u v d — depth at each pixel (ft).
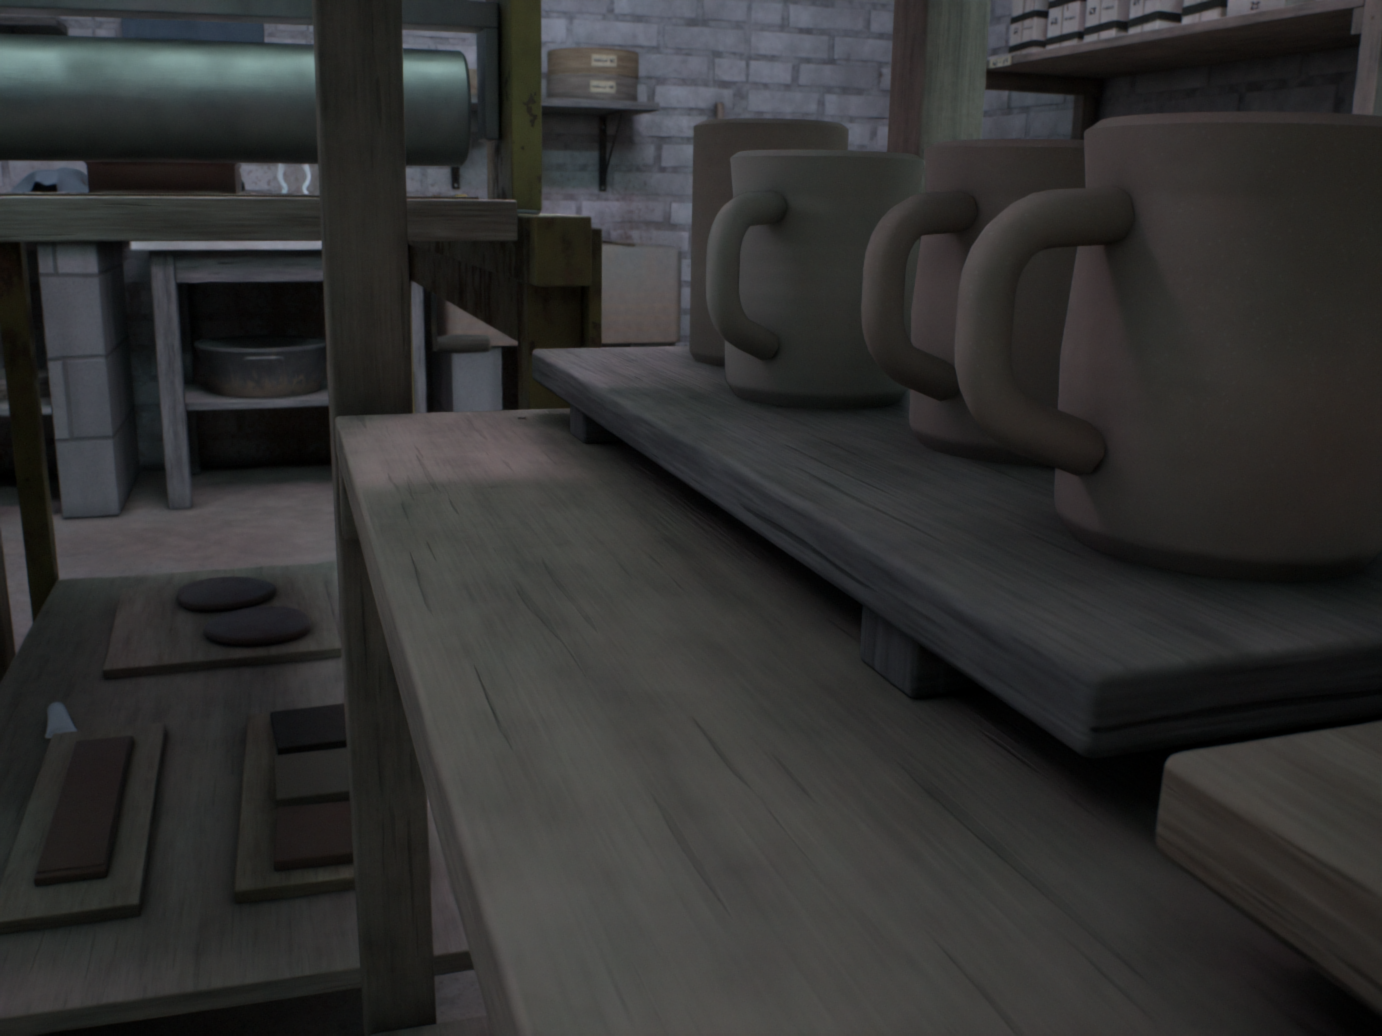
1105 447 0.954
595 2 12.773
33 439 6.230
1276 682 0.775
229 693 5.038
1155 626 0.814
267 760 4.338
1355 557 0.916
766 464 1.305
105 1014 3.068
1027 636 0.800
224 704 4.926
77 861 3.566
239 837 3.807
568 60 12.044
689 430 1.493
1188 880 0.727
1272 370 0.867
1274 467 0.883
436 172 12.706
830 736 0.923
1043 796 0.832
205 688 5.083
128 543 9.846
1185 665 0.752
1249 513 0.896
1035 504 1.149
